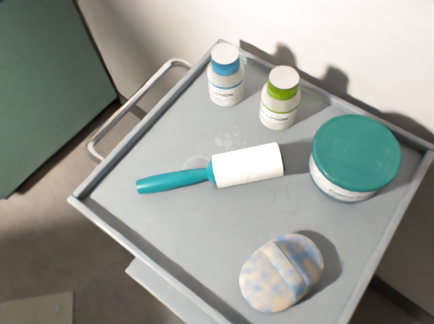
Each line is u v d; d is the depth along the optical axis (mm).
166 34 922
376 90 596
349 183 480
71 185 1487
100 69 1389
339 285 485
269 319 470
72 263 1336
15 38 1048
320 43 602
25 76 1144
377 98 607
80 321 1241
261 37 689
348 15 527
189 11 783
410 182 536
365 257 501
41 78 1196
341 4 522
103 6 1047
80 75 1325
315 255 481
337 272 493
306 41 620
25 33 1064
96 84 1416
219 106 635
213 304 483
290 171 568
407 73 532
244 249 515
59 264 1337
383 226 520
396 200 537
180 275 502
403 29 487
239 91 606
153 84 662
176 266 509
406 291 1091
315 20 574
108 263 1329
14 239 1391
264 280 467
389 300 1221
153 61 1094
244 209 543
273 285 463
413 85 541
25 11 1027
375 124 521
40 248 1369
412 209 769
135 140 605
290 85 522
